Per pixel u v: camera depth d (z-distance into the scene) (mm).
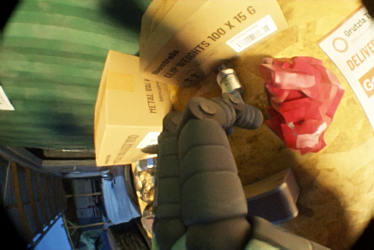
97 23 356
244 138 175
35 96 488
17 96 409
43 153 2767
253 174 160
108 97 214
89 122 971
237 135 183
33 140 918
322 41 97
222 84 174
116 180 4037
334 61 90
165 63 180
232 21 122
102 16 336
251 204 95
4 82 298
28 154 1590
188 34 136
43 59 361
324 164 98
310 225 93
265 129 154
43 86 478
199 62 190
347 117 83
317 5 91
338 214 72
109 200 5811
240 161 176
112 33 418
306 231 94
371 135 60
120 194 3705
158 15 172
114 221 5384
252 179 160
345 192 73
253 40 151
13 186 1367
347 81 81
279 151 139
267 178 138
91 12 305
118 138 237
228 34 141
